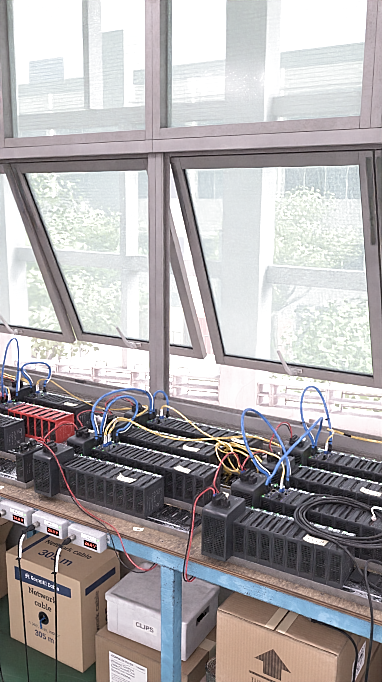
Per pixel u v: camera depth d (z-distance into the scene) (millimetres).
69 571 2246
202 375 3879
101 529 1668
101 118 4010
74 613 2230
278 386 3669
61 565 2282
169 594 1588
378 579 1398
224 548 1465
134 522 1684
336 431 1939
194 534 1620
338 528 1507
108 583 2332
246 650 1506
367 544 1379
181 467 1780
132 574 2202
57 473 1798
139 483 1678
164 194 2212
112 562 2338
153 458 1844
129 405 2418
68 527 1693
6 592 2707
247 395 3696
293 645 1432
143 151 2187
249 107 3380
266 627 1467
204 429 2083
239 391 3719
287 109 3376
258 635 1479
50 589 2274
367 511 1534
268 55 3307
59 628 2286
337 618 1352
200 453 1883
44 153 2419
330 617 1360
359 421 3368
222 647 1543
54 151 2392
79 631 2233
